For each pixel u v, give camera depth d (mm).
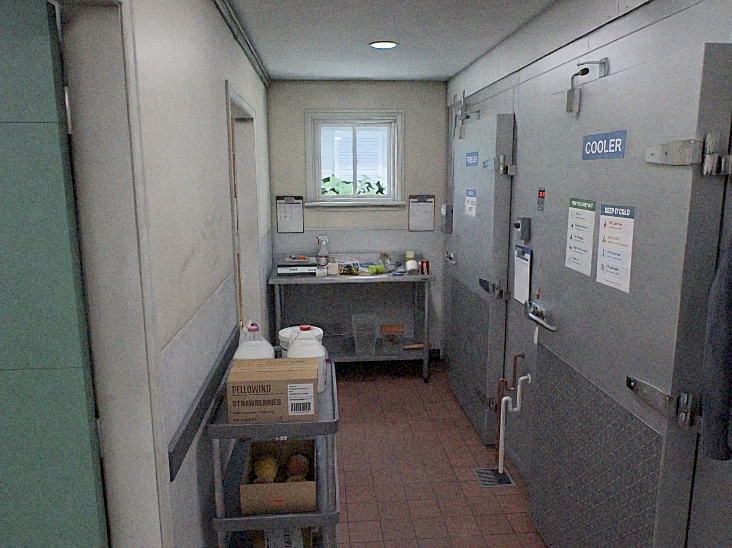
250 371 1914
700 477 1633
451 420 3859
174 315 1609
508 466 3247
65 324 1263
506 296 3240
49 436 1307
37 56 1159
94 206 1270
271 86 4590
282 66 4025
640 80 1720
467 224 3792
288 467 2131
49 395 1289
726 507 1528
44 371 1278
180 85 1731
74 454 1320
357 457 3361
